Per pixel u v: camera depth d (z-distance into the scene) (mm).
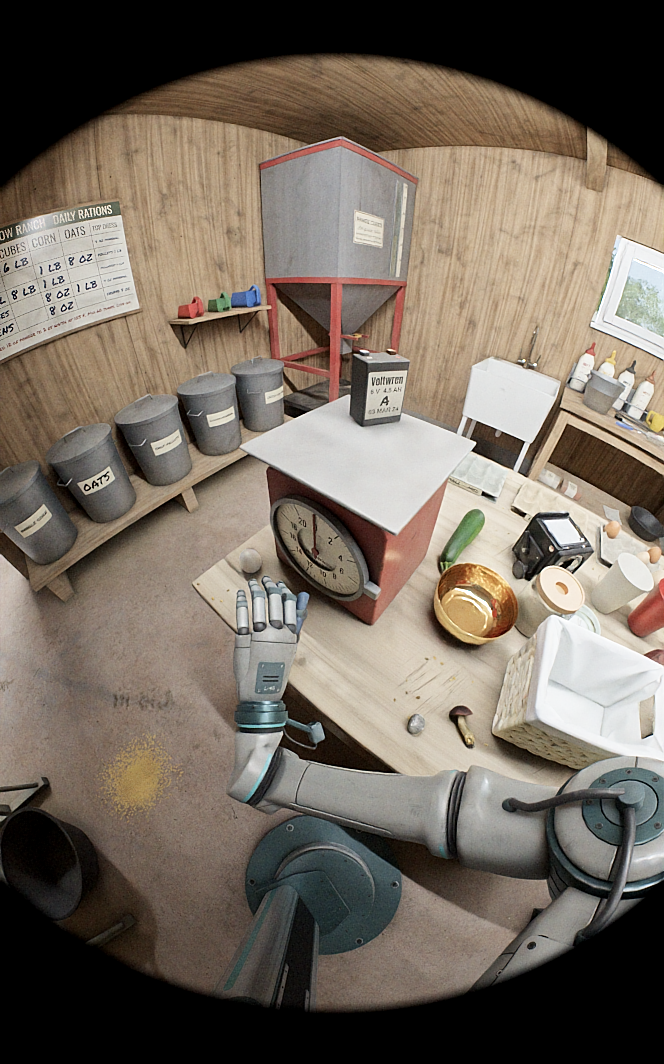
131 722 994
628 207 690
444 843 134
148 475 1630
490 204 1207
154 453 1508
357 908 522
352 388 407
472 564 508
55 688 1027
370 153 969
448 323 1972
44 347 991
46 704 965
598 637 317
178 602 1416
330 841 732
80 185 616
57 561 1264
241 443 2033
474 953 404
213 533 1752
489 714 382
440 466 356
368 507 299
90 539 1380
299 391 2585
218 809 812
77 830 610
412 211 1479
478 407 1731
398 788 180
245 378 1814
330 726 895
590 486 1874
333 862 630
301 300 1826
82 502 1330
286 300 1993
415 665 442
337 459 358
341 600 468
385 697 408
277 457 360
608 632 460
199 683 1147
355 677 430
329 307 1771
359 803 183
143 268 1146
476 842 120
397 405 412
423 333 2153
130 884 548
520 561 543
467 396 1739
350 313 1850
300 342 2352
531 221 1138
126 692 1079
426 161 1192
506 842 109
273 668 321
